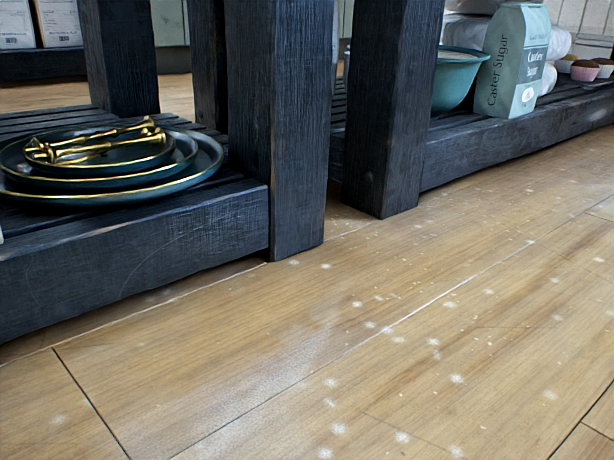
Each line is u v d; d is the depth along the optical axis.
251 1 0.514
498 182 0.916
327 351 0.475
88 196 0.466
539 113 0.988
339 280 0.590
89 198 0.467
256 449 0.372
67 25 1.570
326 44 0.556
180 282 0.573
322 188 0.631
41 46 1.554
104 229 0.462
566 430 0.400
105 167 0.512
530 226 0.749
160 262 0.513
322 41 0.550
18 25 1.482
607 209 0.821
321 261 0.629
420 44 0.664
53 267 0.440
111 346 0.469
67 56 1.553
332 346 0.482
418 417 0.406
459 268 0.627
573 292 0.587
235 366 0.452
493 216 0.777
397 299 0.559
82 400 0.409
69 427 0.384
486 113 0.946
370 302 0.552
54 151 0.523
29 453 0.362
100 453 0.364
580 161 1.053
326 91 0.579
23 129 0.739
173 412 0.401
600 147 1.157
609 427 0.405
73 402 0.406
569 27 2.105
